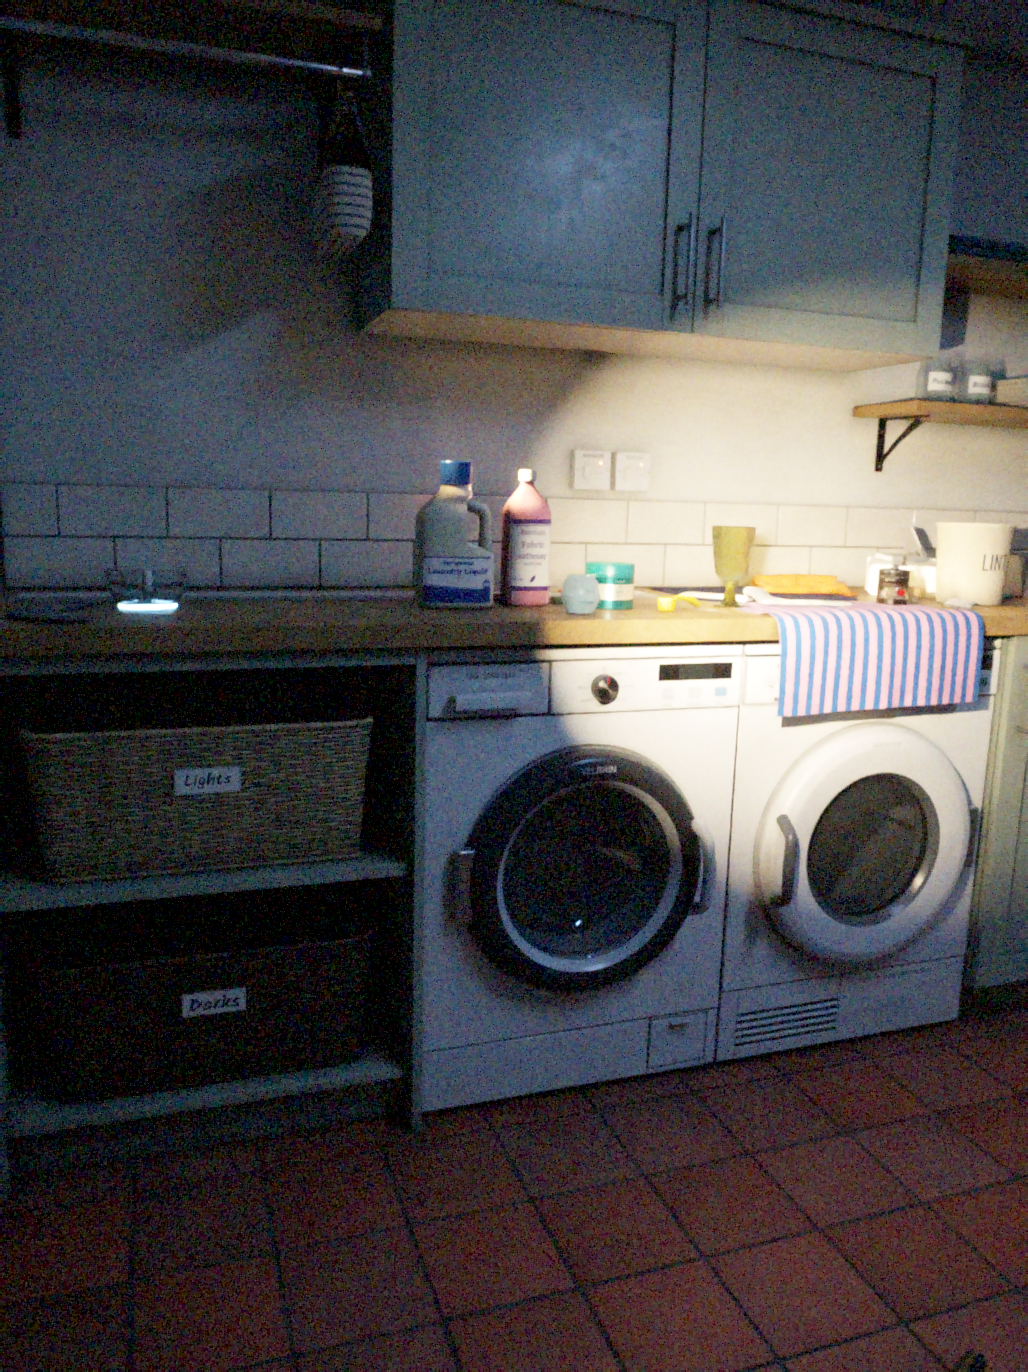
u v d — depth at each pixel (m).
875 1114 1.905
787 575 2.374
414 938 1.745
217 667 1.561
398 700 1.790
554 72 1.859
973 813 2.107
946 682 1.975
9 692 1.860
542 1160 1.749
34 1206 1.594
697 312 2.024
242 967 1.694
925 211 2.156
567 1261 1.515
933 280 2.189
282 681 2.021
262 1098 1.725
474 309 1.880
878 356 2.234
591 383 2.303
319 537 2.157
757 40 1.970
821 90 2.036
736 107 1.984
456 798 1.758
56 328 1.935
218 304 2.021
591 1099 1.933
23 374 1.931
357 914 1.886
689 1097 1.947
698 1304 1.438
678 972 1.972
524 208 1.885
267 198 2.016
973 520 2.705
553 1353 1.347
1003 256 2.358
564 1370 1.321
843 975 2.111
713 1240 1.566
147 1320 1.380
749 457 2.466
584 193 1.917
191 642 1.521
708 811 1.929
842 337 2.141
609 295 1.959
